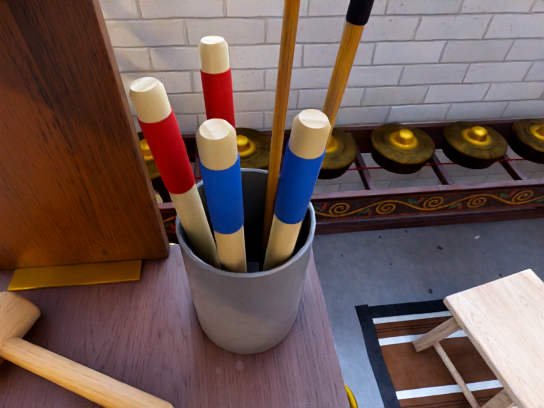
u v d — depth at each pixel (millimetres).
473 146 1049
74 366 363
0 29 254
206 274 289
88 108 307
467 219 1386
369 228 1358
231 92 276
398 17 1030
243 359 399
